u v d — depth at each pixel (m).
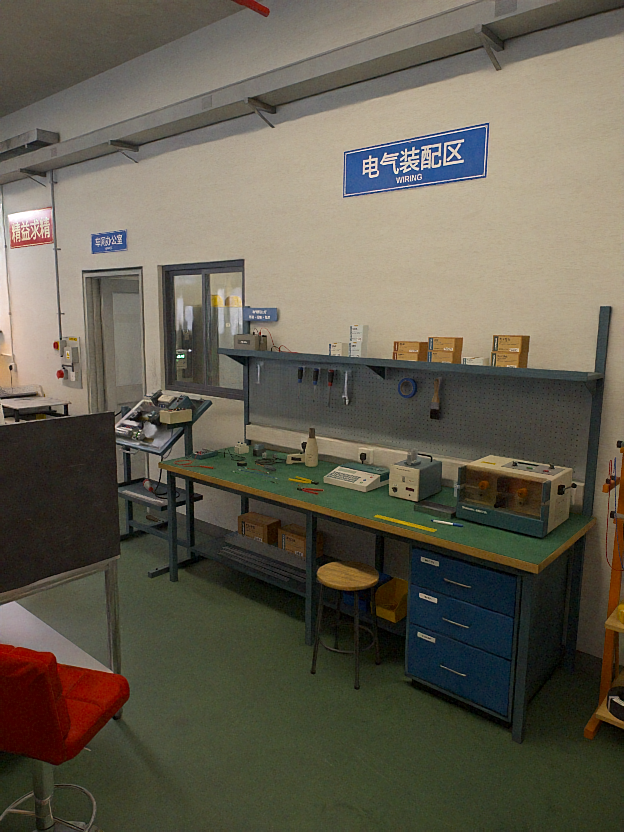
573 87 2.737
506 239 3.013
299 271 3.897
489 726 2.605
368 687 2.868
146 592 3.814
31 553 2.223
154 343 4.984
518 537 2.600
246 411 4.321
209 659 3.084
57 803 2.171
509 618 2.482
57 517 2.288
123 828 2.069
